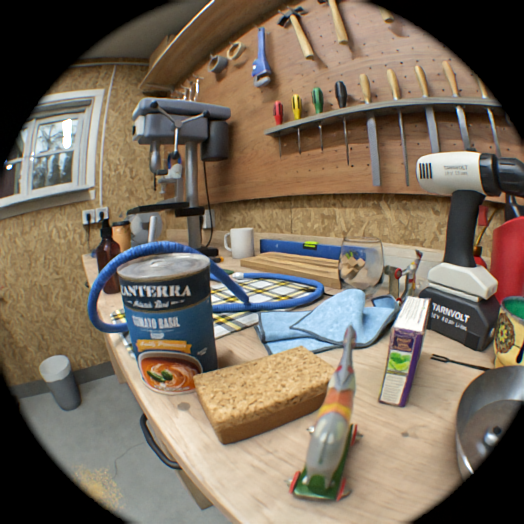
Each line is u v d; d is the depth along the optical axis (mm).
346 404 114
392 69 462
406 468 114
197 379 195
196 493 633
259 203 990
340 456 91
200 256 254
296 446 155
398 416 168
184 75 1283
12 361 955
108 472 737
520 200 323
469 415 124
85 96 1077
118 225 862
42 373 968
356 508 93
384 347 280
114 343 302
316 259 706
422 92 404
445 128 424
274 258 741
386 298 361
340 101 569
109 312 411
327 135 678
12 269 972
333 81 605
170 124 762
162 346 198
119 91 1251
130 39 960
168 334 197
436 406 166
